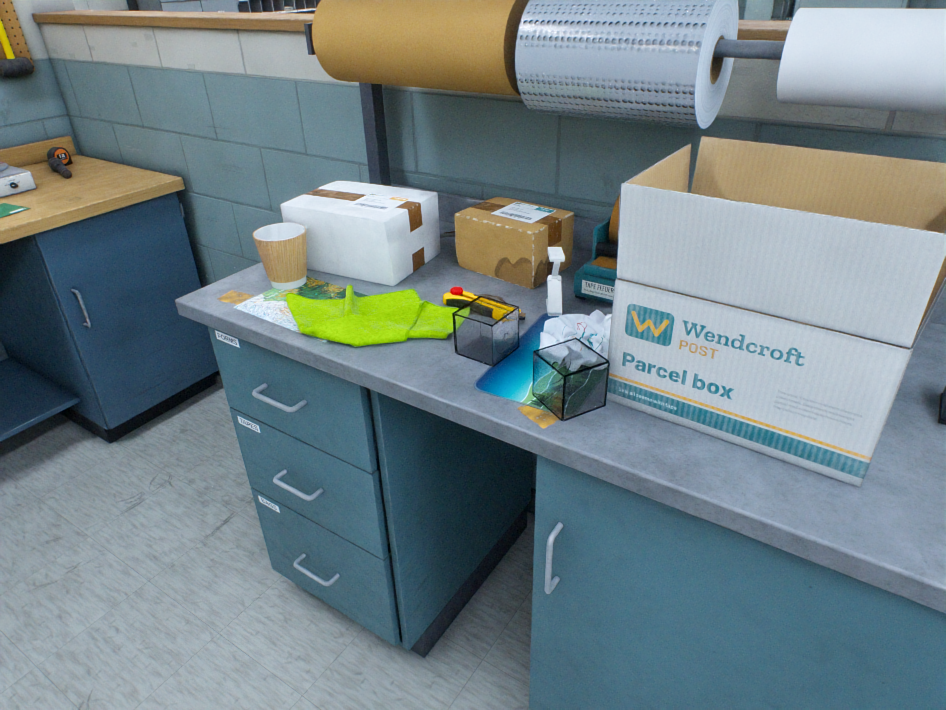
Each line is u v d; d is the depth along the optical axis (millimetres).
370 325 1136
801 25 872
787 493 777
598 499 915
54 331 2129
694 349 830
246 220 2150
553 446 877
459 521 1542
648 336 862
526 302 1233
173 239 2259
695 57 915
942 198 828
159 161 2282
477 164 1544
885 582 690
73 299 2029
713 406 850
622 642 1025
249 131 1947
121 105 2261
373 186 1433
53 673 1575
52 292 1993
